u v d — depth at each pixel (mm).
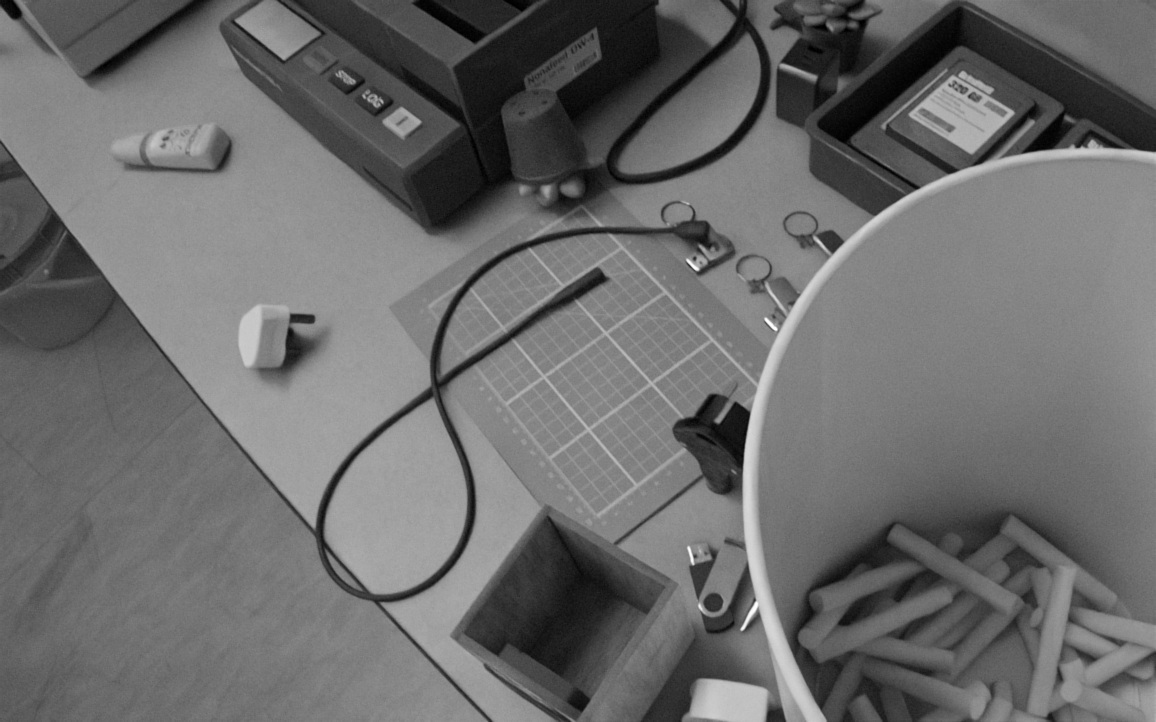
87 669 1360
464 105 597
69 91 729
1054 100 691
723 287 640
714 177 684
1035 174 314
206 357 606
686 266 647
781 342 266
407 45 588
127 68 741
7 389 1591
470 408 590
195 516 1491
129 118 712
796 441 336
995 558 530
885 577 506
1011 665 521
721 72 734
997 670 519
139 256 645
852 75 737
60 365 1619
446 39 578
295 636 1408
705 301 630
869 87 677
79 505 1490
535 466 573
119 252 646
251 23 663
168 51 750
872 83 677
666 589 442
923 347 382
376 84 630
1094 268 360
